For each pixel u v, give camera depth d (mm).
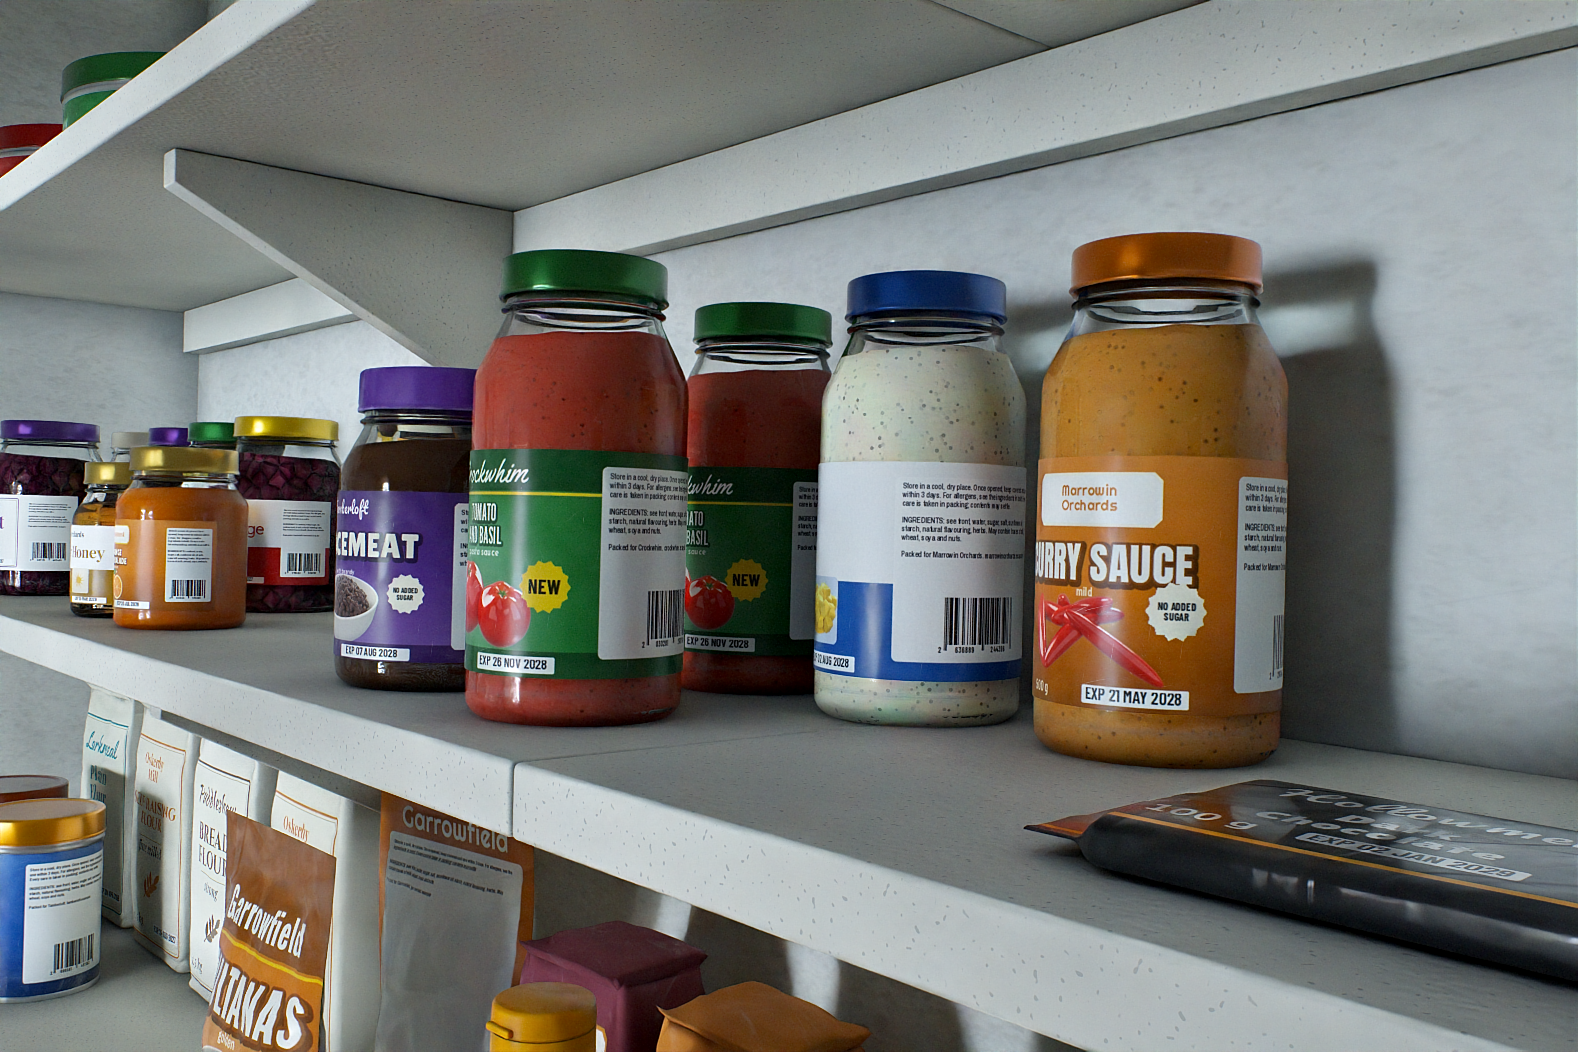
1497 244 435
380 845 805
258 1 556
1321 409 478
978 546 483
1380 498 462
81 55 1280
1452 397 445
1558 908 219
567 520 458
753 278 712
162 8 1326
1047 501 436
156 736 1094
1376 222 465
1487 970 225
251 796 937
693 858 329
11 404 1247
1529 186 429
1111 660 413
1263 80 474
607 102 630
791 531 560
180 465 798
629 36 544
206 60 601
